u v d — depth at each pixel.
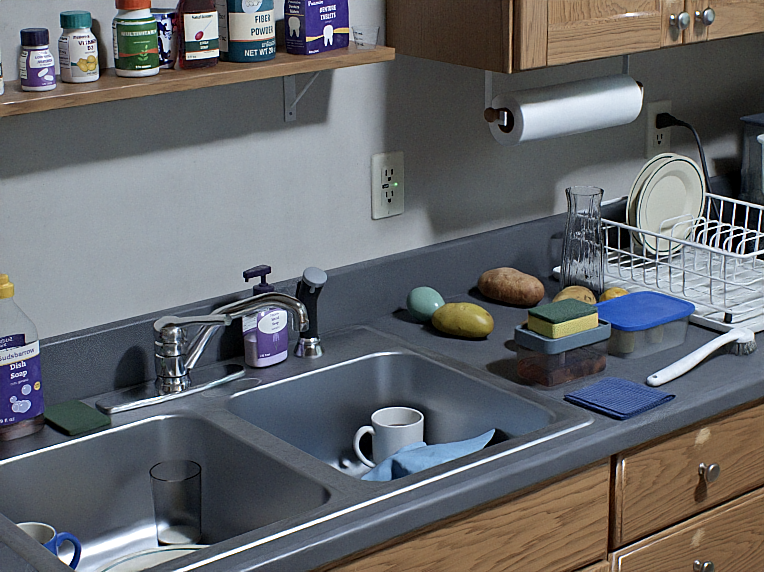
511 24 2.334
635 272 2.792
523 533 2.134
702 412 2.306
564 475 2.167
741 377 2.379
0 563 1.833
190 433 2.265
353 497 1.987
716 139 3.183
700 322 2.598
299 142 2.511
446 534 2.037
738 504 2.451
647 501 2.294
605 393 2.302
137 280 2.377
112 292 2.354
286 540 1.880
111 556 2.218
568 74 2.866
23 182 2.217
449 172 2.735
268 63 2.275
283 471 2.100
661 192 2.857
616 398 2.282
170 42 2.224
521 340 2.353
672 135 3.092
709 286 2.793
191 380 2.348
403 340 2.550
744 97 3.209
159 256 2.392
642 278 2.760
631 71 2.973
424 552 2.018
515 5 2.323
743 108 3.215
